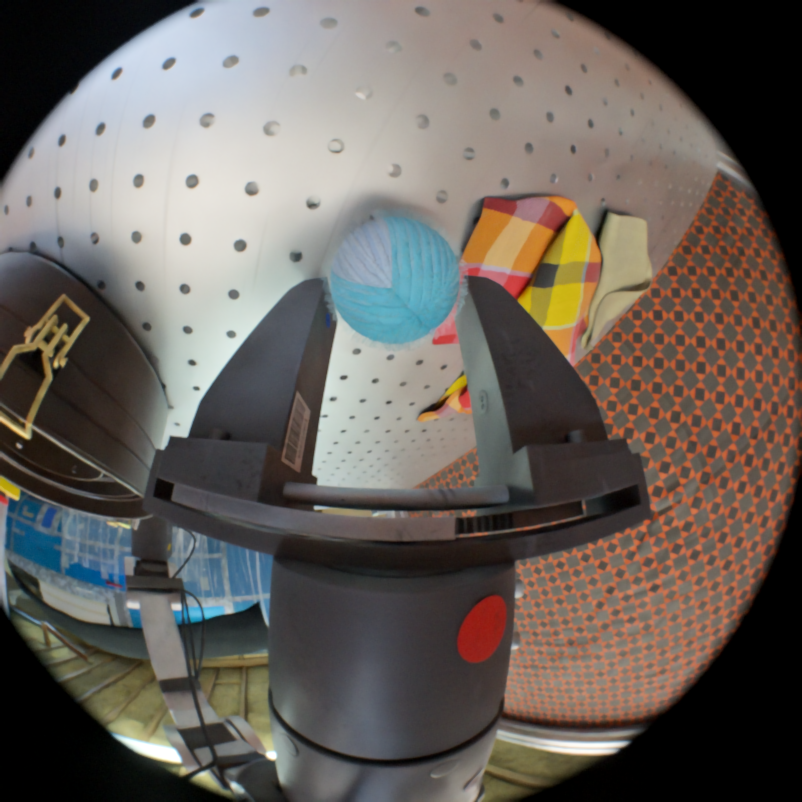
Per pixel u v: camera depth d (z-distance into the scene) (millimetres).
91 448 53
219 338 114
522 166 71
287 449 57
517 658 213
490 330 69
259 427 58
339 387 177
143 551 211
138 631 438
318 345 83
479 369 74
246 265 89
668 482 129
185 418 156
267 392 63
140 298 78
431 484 490
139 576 180
